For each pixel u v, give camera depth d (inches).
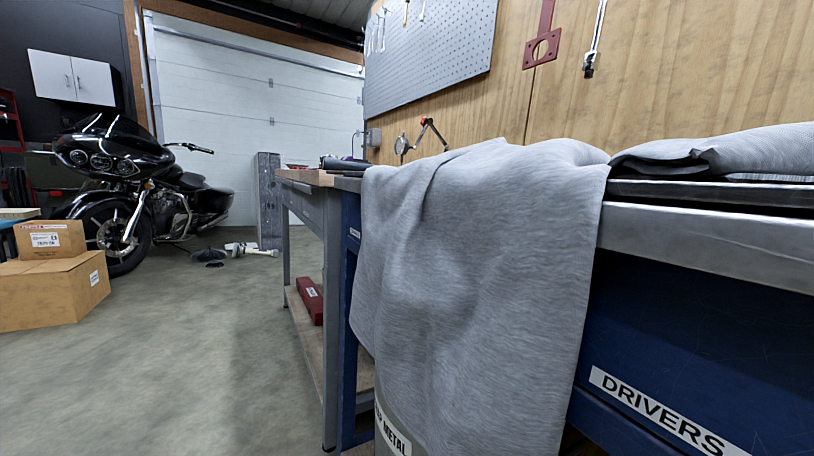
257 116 163.16
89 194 75.34
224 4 145.19
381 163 66.25
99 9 128.37
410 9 50.50
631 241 5.16
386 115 62.82
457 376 8.87
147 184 84.53
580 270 5.81
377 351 12.79
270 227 117.96
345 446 29.86
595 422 7.11
